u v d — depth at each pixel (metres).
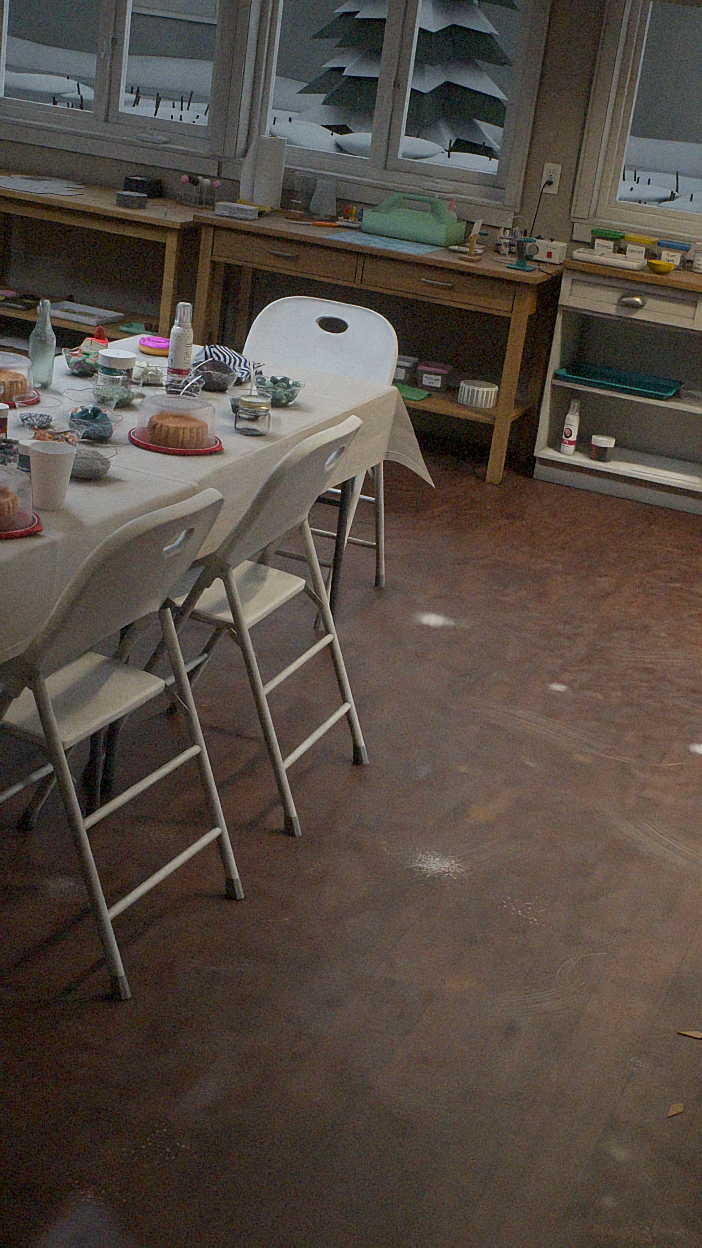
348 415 4.415
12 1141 2.748
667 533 6.499
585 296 6.678
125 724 4.281
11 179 7.544
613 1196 2.809
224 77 7.394
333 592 4.914
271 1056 3.051
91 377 4.374
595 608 5.574
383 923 3.533
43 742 3.130
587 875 3.842
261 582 4.067
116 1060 2.983
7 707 3.097
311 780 4.117
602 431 7.194
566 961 3.484
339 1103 2.949
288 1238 2.618
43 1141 2.757
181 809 3.892
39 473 3.279
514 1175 2.827
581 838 4.011
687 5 6.703
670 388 6.944
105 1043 3.025
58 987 3.168
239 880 3.547
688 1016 3.348
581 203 6.993
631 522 6.578
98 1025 3.073
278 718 4.434
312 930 3.471
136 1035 3.059
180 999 3.182
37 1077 2.910
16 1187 2.648
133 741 4.195
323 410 4.358
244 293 7.474
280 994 3.240
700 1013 3.364
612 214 7.078
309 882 3.654
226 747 4.230
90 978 3.209
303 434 4.161
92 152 7.706
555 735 4.559
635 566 6.056
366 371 5.173
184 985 3.227
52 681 3.366
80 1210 2.618
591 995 3.375
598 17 6.793
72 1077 2.922
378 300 7.423
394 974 3.356
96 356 4.377
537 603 5.547
